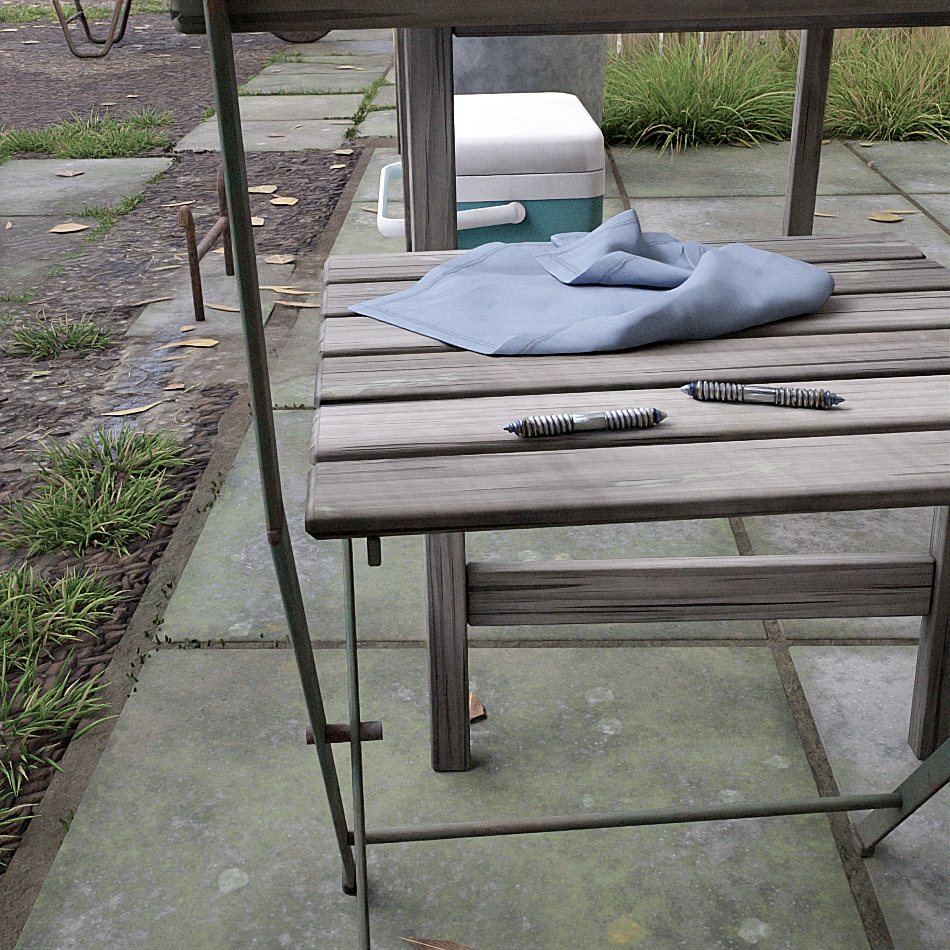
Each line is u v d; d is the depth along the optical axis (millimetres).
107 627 1302
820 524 1464
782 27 881
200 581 1377
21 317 2201
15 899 961
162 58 5158
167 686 1203
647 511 496
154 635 1287
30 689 1200
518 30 879
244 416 1793
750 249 714
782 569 1023
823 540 1430
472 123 1866
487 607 1032
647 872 970
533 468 519
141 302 2248
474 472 517
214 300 2258
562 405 579
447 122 895
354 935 919
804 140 1574
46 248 2598
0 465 1661
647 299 688
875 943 905
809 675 1197
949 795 1041
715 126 3448
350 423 565
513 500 494
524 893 953
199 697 1186
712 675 1201
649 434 553
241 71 4791
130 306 2253
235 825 1027
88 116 3988
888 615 1038
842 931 913
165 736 1134
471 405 581
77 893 962
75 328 2138
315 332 2101
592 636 1264
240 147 399
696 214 2741
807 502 499
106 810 1046
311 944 912
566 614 1035
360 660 1236
